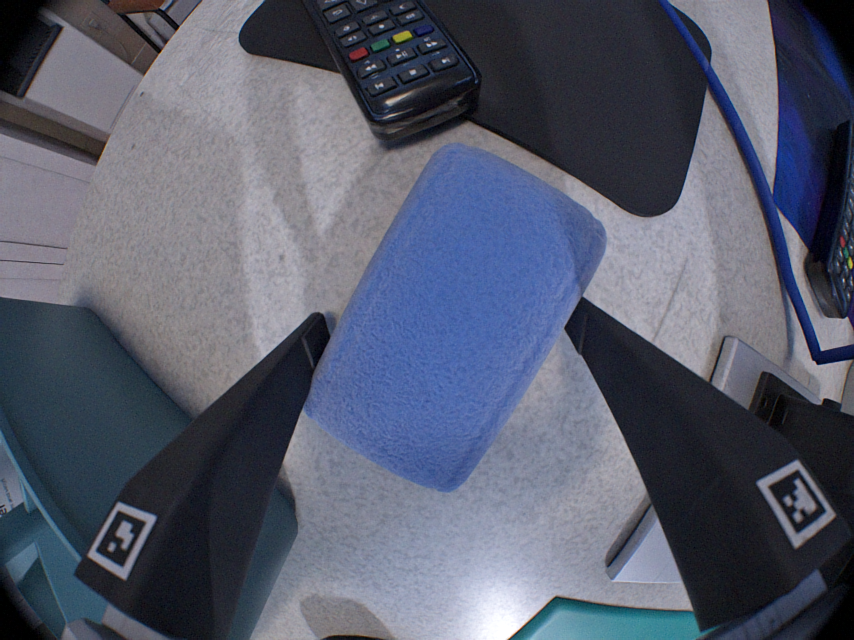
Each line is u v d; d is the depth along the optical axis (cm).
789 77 9.4
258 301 12.6
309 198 12.2
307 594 13.6
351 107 11.9
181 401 13.2
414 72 9.3
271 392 7.4
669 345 11.7
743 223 11.0
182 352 13.1
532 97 11.0
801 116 9.6
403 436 9.2
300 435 12.9
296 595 13.7
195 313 12.9
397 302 8.9
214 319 12.8
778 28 8.8
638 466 6.0
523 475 12.4
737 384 10.6
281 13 11.2
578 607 12.7
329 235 12.3
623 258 11.6
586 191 11.6
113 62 53.3
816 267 9.6
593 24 10.4
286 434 7.8
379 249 9.4
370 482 12.8
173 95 12.3
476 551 12.8
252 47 11.4
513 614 13.0
